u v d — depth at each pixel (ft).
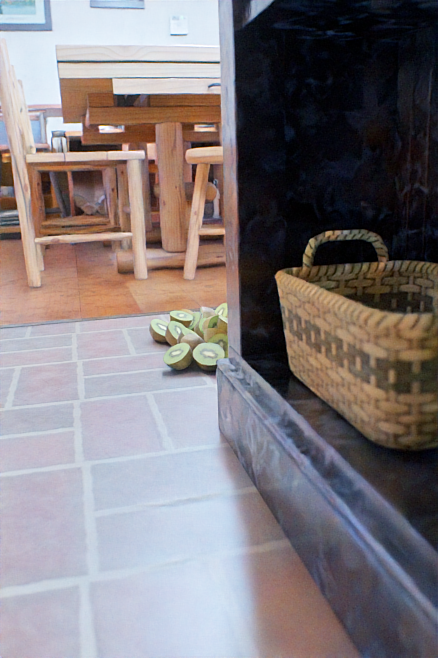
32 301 5.826
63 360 3.822
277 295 2.346
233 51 2.084
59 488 2.201
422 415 1.460
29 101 13.277
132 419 2.830
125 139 10.299
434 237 2.245
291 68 2.281
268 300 2.341
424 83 2.205
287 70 2.279
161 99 6.979
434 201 2.222
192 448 2.502
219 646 1.417
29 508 2.067
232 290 2.398
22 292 6.346
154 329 4.092
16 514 2.030
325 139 2.383
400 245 2.490
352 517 1.361
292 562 1.728
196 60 5.844
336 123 2.378
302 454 1.678
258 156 2.194
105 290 6.285
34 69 13.140
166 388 3.241
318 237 2.160
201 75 5.926
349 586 1.394
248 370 2.271
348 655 1.372
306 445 1.726
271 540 1.840
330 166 2.415
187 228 10.921
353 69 2.341
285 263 2.323
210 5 13.725
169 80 5.849
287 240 2.446
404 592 1.152
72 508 2.060
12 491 2.186
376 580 1.250
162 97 6.976
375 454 1.505
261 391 2.126
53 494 2.158
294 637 1.437
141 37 13.530
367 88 2.374
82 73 5.650
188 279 6.801
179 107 7.040
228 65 2.154
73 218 10.719
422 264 2.189
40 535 1.902
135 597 1.600
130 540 1.864
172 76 5.860
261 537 1.858
